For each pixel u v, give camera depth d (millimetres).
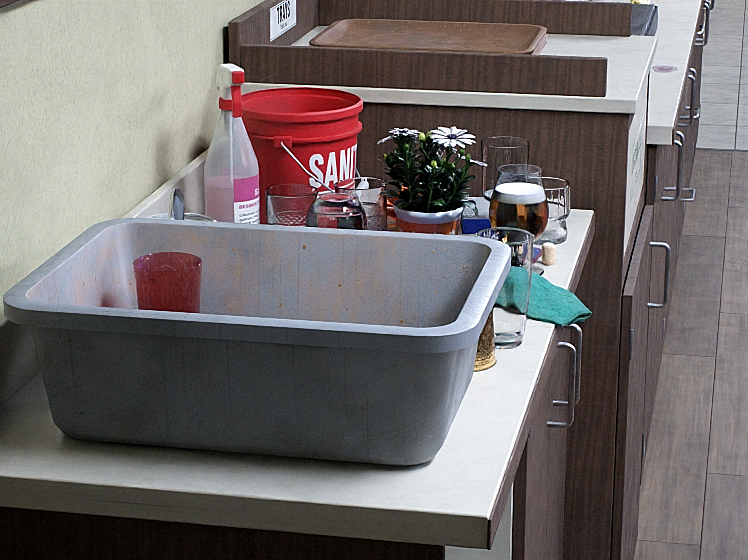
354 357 2029
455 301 2337
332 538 2024
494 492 2026
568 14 3699
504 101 3154
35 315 2061
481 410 2260
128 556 2080
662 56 4504
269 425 2086
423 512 1982
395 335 1984
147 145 2860
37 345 2116
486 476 2068
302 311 2378
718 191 6858
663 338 4738
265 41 3395
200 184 3048
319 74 3210
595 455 3314
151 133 2876
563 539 3373
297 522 2015
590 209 3185
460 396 2204
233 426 2095
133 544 2074
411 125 3205
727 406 4771
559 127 3155
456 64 3158
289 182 2973
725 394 4854
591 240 3098
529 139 3171
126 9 2725
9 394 2289
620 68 3372
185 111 3044
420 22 3605
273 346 2043
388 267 2346
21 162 2362
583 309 2649
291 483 2049
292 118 2929
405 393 2035
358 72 3196
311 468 2089
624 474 3317
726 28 10266
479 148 3193
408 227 2805
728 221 6464
